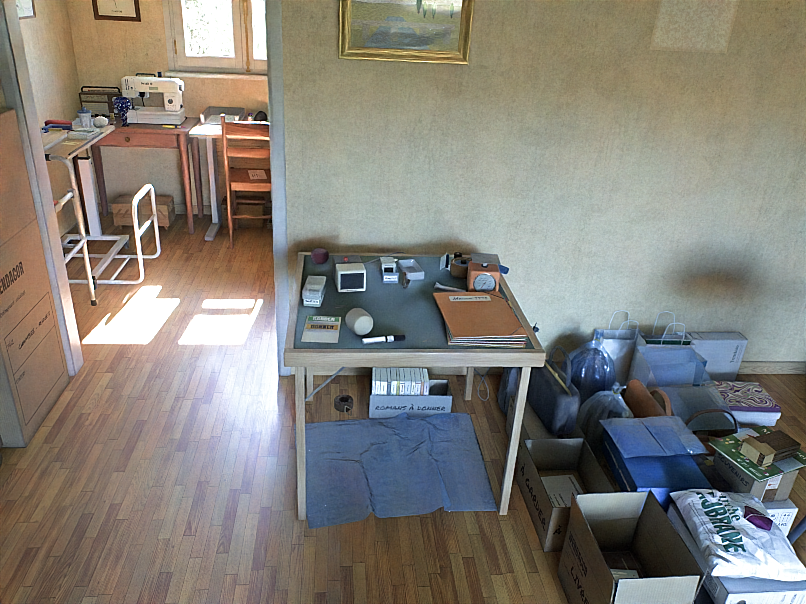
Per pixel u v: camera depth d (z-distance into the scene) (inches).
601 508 78.32
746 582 70.35
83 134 144.99
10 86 95.10
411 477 97.76
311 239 110.05
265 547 84.36
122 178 192.13
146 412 108.67
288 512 90.09
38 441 100.66
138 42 176.47
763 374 130.53
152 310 141.22
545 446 95.96
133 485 93.20
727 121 107.31
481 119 103.64
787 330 126.84
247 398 113.78
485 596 79.37
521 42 99.04
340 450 102.50
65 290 112.46
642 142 107.62
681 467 85.54
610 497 77.50
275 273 111.93
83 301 143.29
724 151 109.55
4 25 91.70
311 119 101.35
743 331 126.04
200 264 164.76
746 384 119.40
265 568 81.38
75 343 117.01
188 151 174.51
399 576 81.36
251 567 81.40
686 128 107.22
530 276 116.75
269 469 97.73
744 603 71.06
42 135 146.58
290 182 105.44
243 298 148.78
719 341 121.54
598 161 108.40
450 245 112.75
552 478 94.87
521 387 82.35
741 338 122.47
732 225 115.78
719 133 108.09
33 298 100.99
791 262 120.18
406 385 108.64
